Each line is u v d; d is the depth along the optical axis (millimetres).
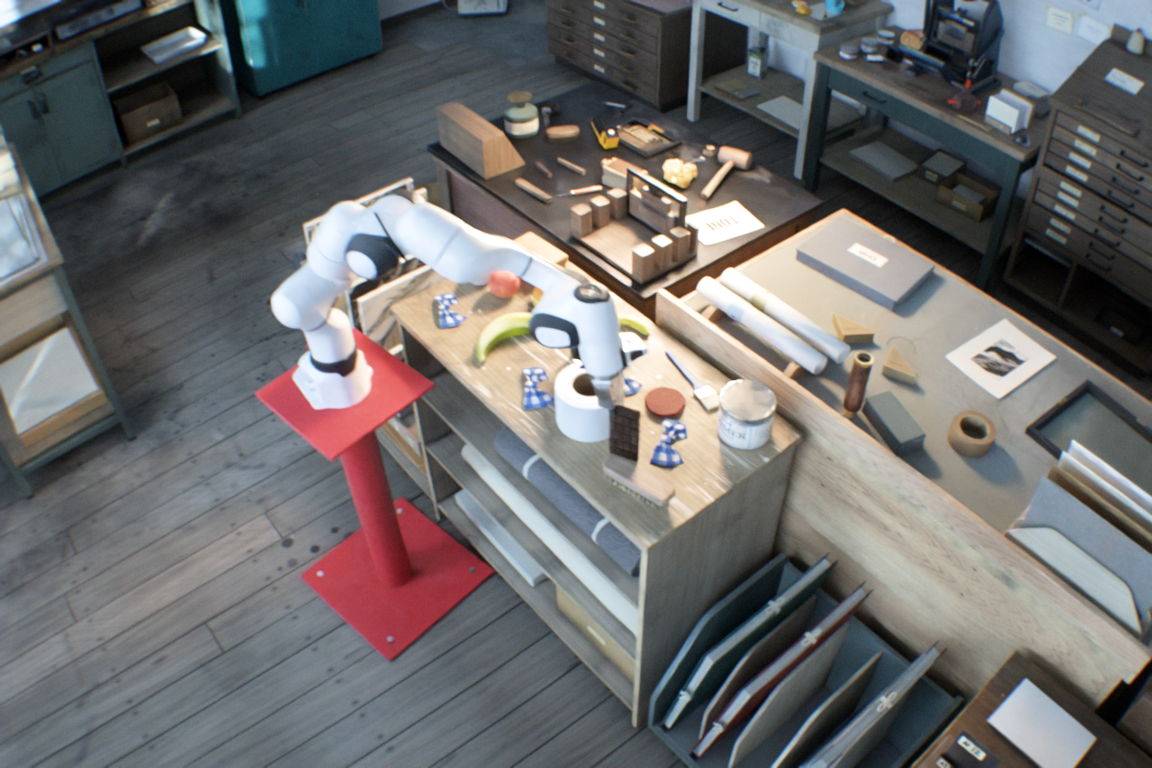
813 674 2319
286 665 2655
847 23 4107
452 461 2772
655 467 2058
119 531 2995
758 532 2302
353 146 4885
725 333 2274
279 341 3724
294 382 2347
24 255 2691
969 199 4054
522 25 6085
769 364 2195
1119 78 3239
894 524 2072
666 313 2404
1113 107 3162
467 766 2442
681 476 2040
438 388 2636
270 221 4371
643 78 4995
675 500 1991
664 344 2350
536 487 2341
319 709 2552
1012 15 3802
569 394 2070
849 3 4260
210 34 4955
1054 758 1642
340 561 2929
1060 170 3408
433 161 4742
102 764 2351
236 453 3277
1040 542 1773
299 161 4786
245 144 4959
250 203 4498
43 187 4496
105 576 2853
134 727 2455
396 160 4758
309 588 2863
